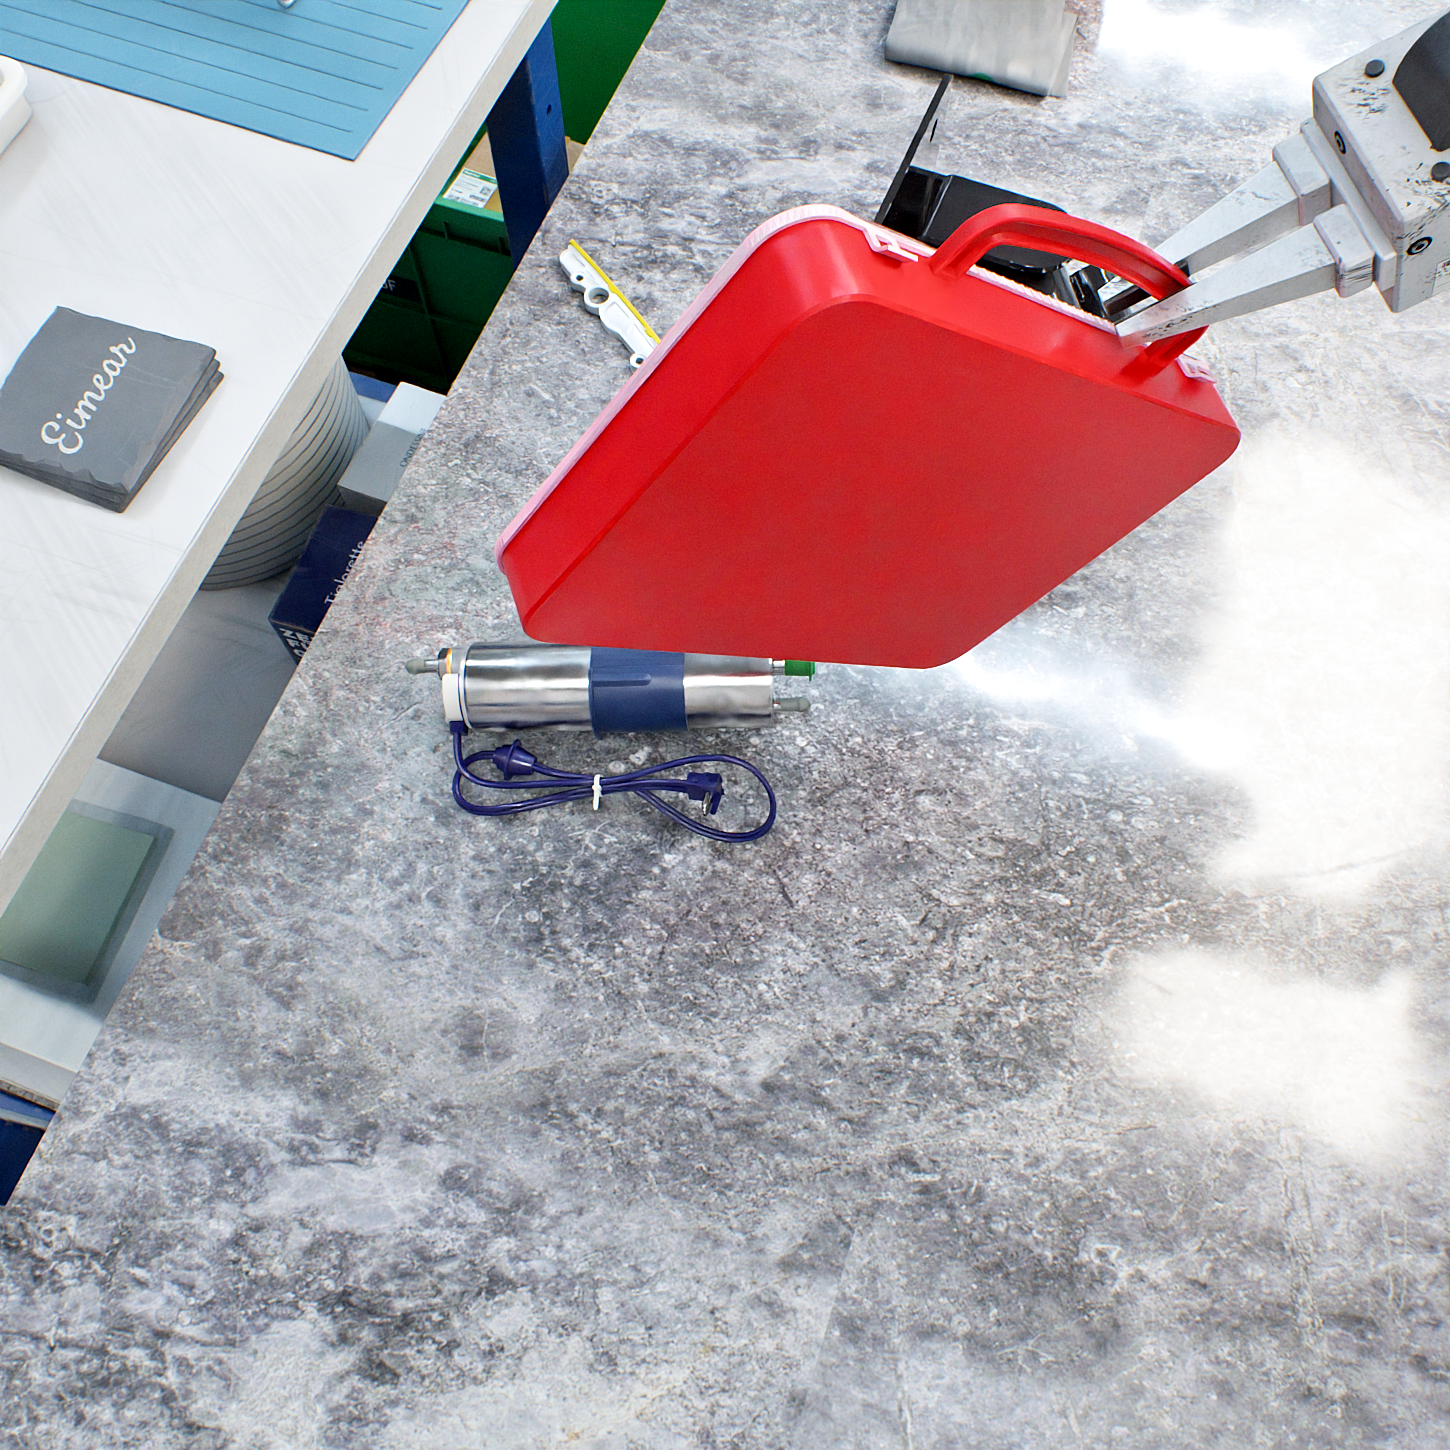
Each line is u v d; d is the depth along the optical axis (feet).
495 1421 1.898
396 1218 2.013
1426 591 2.513
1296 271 1.462
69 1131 2.060
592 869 2.256
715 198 2.920
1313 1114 2.097
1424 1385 1.931
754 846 2.277
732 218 2.895
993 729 2.378
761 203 2.915
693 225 2.884
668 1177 2.045
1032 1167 2.058
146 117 2.566
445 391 5.135
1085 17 3.194
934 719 2.384
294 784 2.314
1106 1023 2.155
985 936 2.215
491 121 3.156
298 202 2.474
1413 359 2.755
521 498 2.575
